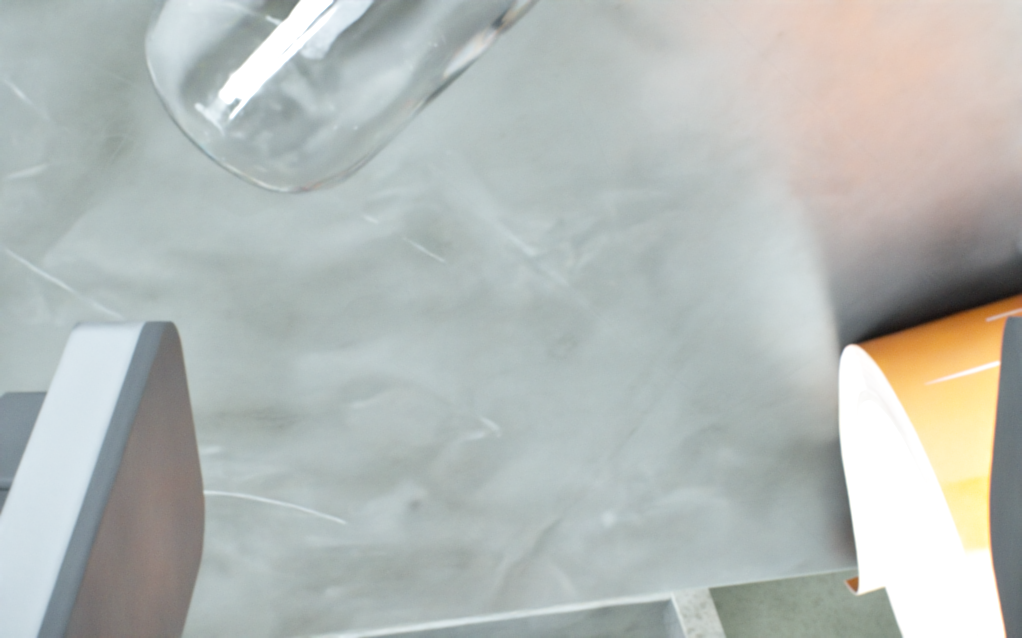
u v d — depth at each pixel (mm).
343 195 399
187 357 428
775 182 432
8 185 372
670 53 391
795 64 403
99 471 148
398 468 484
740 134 416
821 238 453
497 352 456
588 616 1574
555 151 405
